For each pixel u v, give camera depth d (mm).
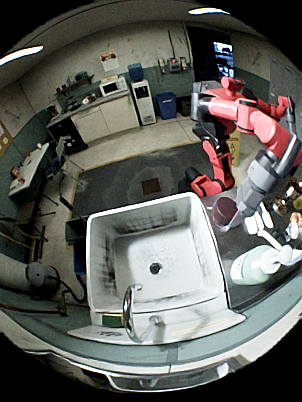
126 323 227
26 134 2094
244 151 1980
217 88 603
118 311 506
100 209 1940
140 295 794
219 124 682
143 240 1011
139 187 2006
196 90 678
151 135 2655
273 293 313
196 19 837
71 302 1263
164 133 2612
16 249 1502
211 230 637
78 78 1951
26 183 1529
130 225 949
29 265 1164
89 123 2446
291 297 160
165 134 2587
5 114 1391
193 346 211
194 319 424
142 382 61
